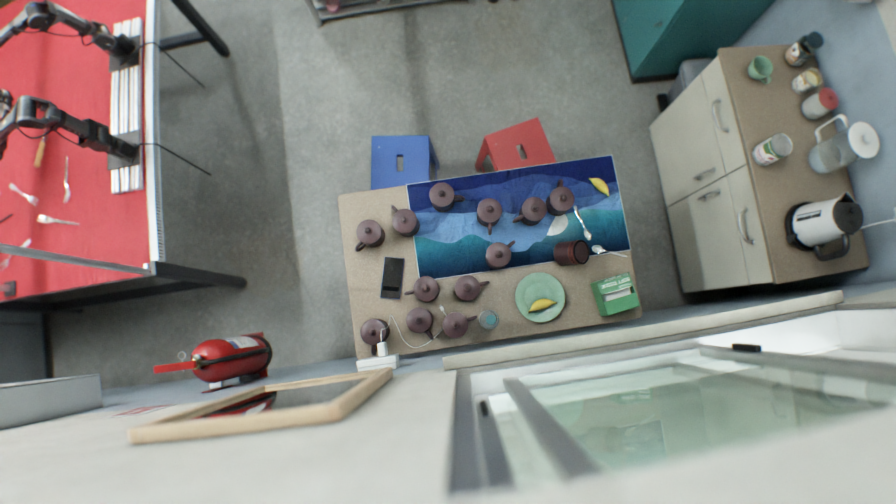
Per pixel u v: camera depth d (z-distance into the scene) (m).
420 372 1.176
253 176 2.502
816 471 0.252
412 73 2.572
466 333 1.676
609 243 1.714
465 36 2.599
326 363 2.179
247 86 2.563
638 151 2.524
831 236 1.452
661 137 2.332
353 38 2.597
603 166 1.748
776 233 1.610
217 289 2.430
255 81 2.567
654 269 2.449
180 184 2.497
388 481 0.376
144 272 1.575
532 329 1.678
